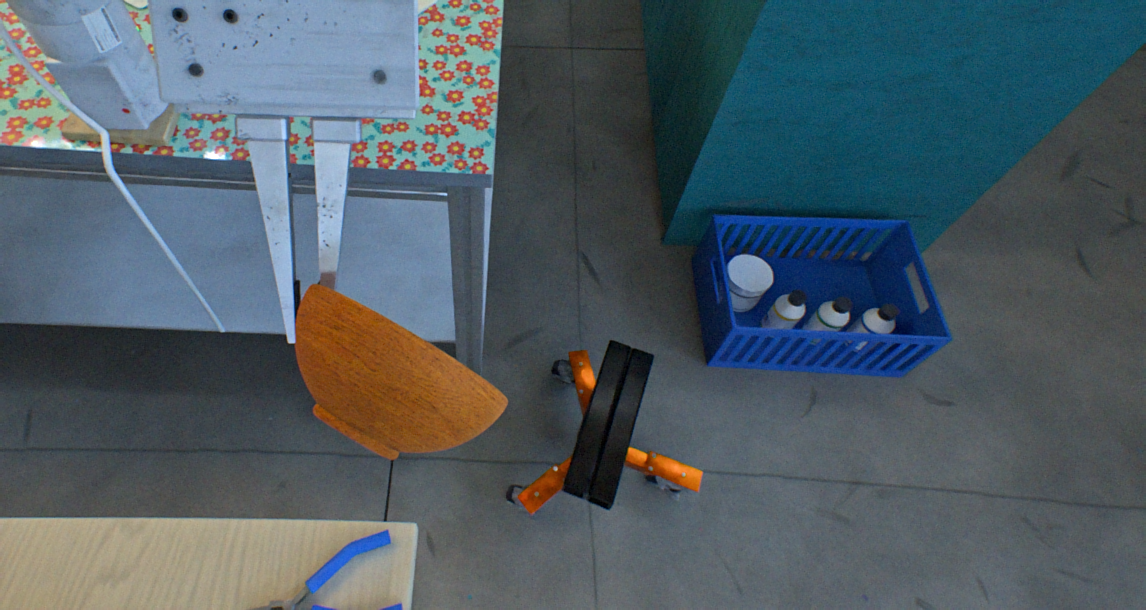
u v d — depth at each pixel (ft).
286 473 4.696
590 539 4.496
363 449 4.781
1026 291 5.519
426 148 2.752
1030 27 3.892
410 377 1.023
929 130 4.534
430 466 4.723
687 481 4.384
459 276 3.415
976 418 4.978
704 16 4.874
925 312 4.852
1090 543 4.578
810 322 5.136
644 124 6.423
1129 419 5.003
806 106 4.381
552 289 5.472
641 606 4.306
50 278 4.593
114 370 5.082
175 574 2.086
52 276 4.601
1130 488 4.762
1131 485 4.772
